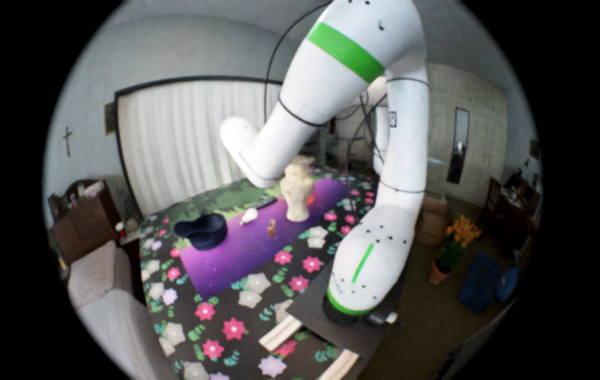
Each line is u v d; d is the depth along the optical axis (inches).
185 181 38.96
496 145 40.24
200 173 41.84
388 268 7.17
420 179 10.36
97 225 19.55
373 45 4.39
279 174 15.32
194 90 32.78
